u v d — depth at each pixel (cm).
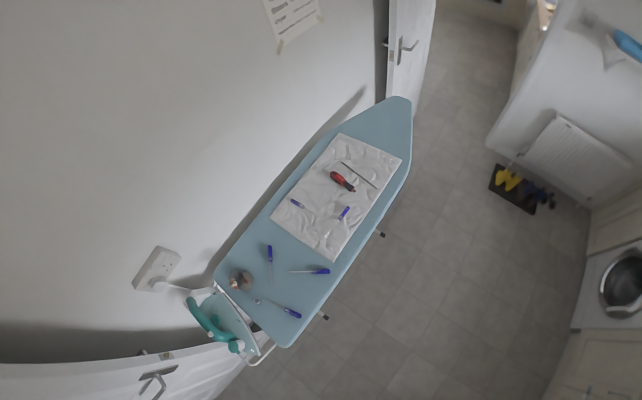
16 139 18.3
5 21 9.4
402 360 116.4
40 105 19.8
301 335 136.3
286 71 60.6
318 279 65.0
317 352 129.7
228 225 76.3
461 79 198.3
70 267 34.4
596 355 57.1
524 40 160.6
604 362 49.6
